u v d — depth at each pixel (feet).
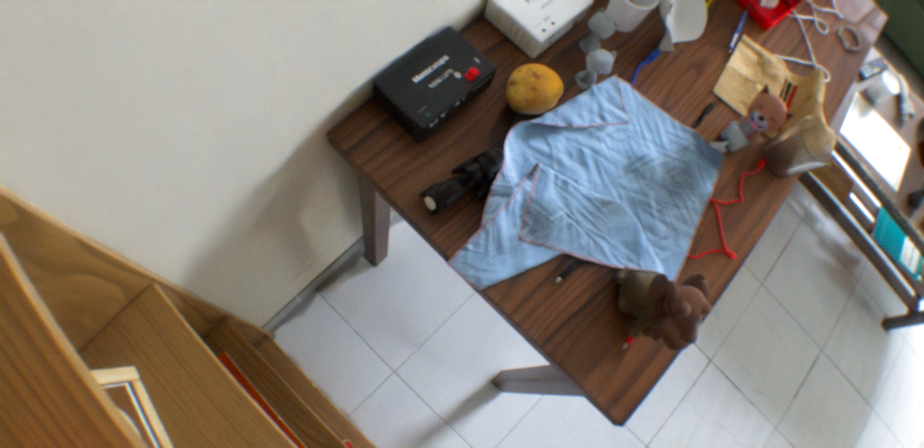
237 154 1.977
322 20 1.747
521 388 3.818
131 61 1.191
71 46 0.999
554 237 2.453
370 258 4.658
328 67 2.030
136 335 1.920
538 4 2.656
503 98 2.653
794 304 5.375
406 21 2.231
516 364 4.710
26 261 1.253
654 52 2.861
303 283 4.265
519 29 2.636
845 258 5.687
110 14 1.030
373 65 2.322
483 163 2.258
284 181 2.518
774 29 3.188
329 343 4.496
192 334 1.965
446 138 2.536
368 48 2.163
